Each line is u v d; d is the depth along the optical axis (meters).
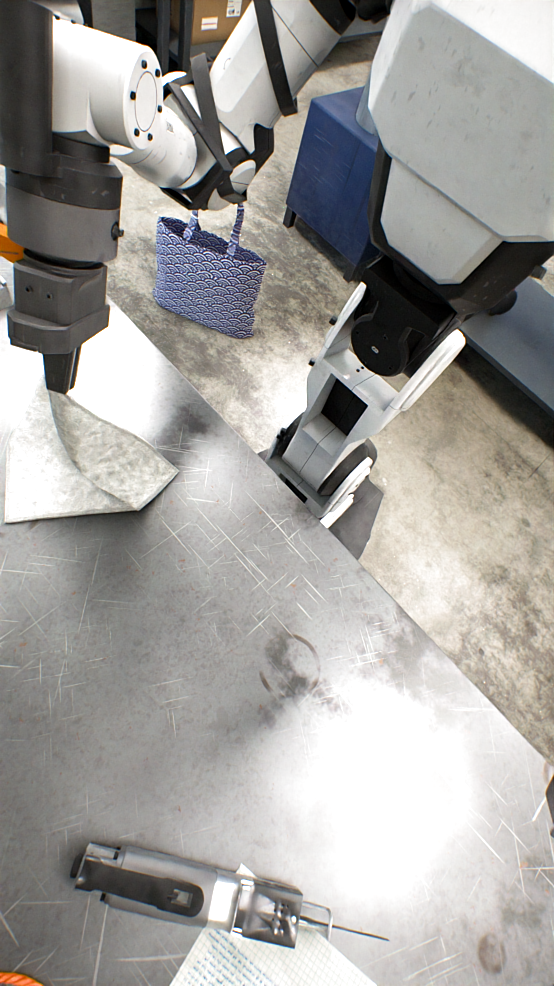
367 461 0.999
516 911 0.520
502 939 0.506
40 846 0.455
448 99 0.426
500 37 0.377
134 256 2.068
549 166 0.404
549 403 1.947
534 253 0.496
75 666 0.530
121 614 0.566
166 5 2.266
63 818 0.468
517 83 0.385
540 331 2.158
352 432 0.849
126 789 0.490
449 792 0.559
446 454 1.960
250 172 0.603
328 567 0.654
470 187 0.459
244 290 1.791
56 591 0.561
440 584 1.679
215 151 0.555
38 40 0.314
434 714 0.596
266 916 0.440
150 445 0.643
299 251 2.341
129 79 0.341
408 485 1.844
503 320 2.132
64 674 0.524
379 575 1.641
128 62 0.339
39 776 0.479
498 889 0.526
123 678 0.535
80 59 0.340
